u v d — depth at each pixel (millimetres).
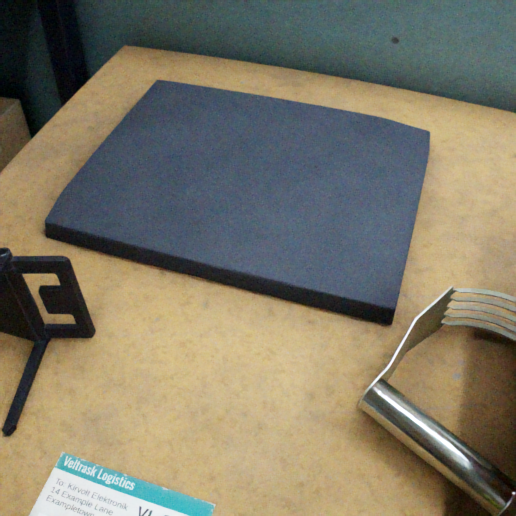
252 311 421
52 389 378
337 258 428
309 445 352
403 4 554
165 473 340
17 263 340
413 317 416
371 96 606
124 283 439
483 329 407
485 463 306
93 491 331
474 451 313
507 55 554
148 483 335
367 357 394
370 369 388
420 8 551
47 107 812
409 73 606
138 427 360
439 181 515
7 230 479
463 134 563
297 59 639
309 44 621
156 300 428
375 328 410
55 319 417
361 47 603
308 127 535
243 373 387
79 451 349
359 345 401
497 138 559
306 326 412
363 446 351
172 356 396
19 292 356
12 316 378
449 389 376
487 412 363
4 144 776
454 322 404
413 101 601
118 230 449
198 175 491
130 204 468
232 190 478
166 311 422
